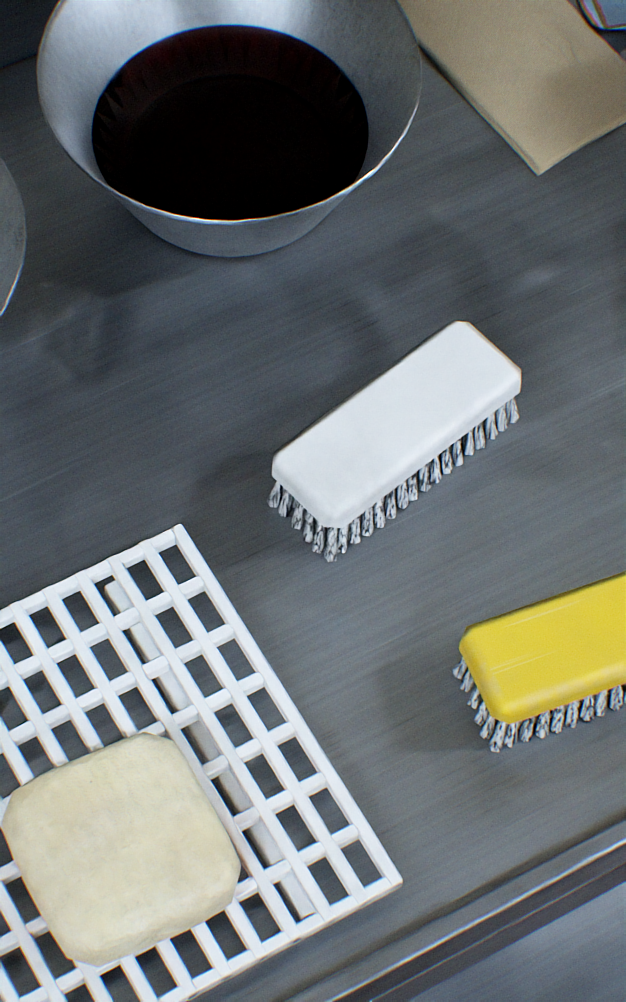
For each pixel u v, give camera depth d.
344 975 1.309
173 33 1.623
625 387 1.541
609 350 1.555
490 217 1.606
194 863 1.313
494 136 1.639
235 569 1.471
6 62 1.658
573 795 1.401
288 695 1.407
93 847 1.315
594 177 1.623
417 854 1.381
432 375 1.474
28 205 1.605
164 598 1.437
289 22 1.620
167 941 1.330
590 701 1.408
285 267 1.583
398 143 1.502
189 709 1.401
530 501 1.498
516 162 1.629
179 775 1.338
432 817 1.393
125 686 1.409
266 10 1.620
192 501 1.494
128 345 1.551
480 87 1.656
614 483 1.505
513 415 1.519
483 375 1.474
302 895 1.355
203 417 1.525
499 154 1.632
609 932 2.034
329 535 1.457
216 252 1.566
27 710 1.398
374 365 1.546
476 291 1.576
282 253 1.588
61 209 1.603
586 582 1.471
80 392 1.532
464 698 1.431
